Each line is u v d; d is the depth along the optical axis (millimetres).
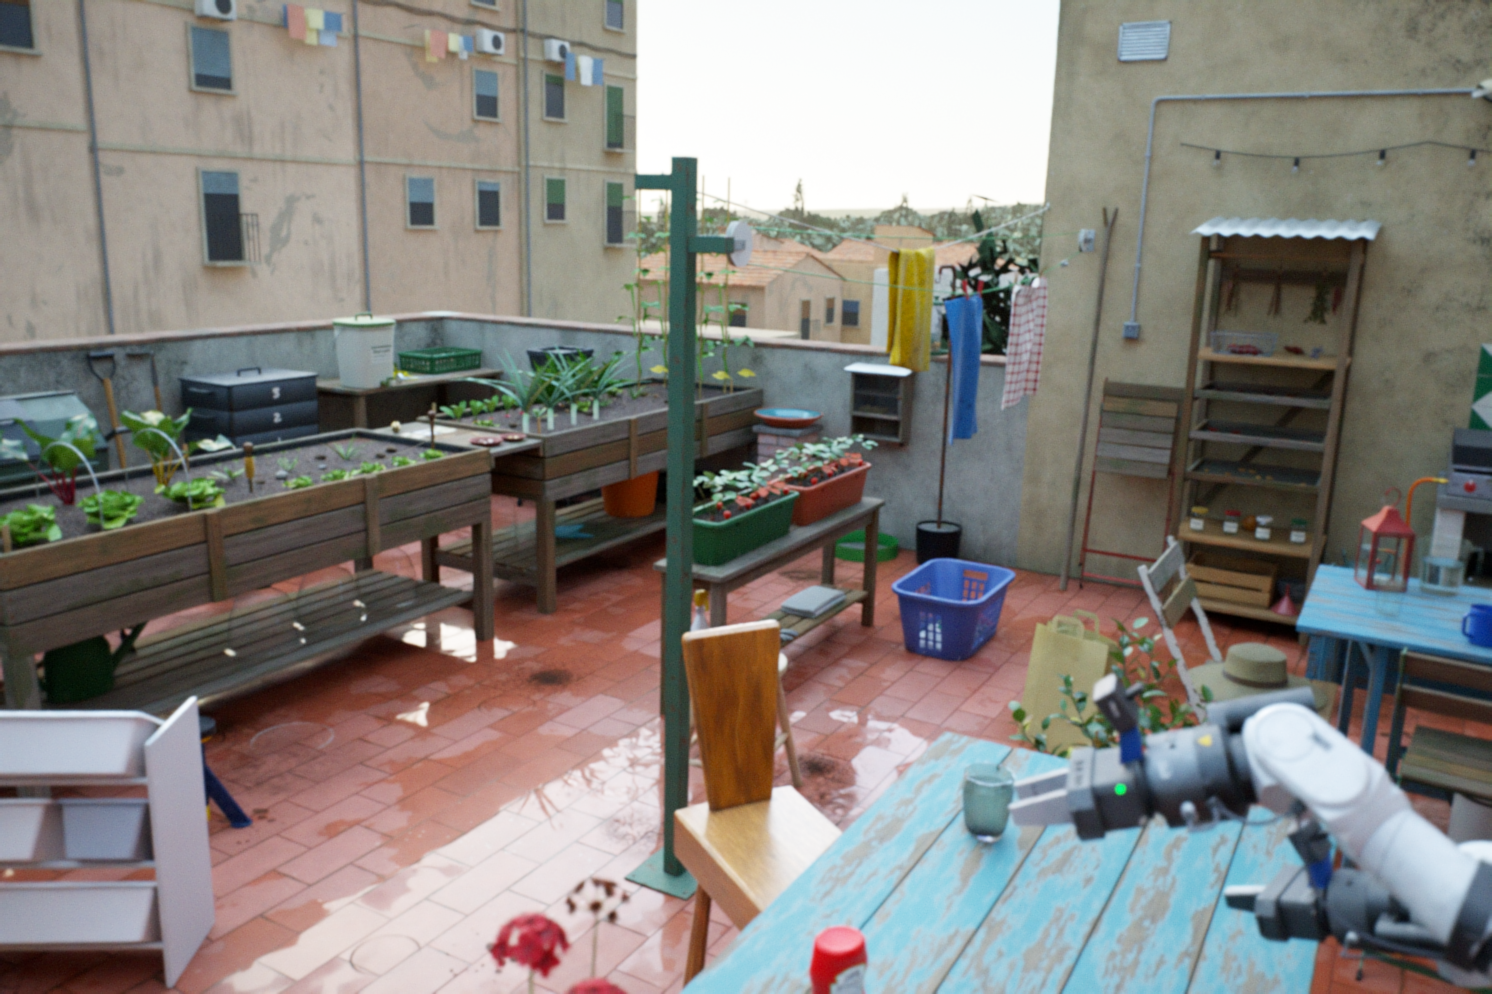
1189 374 5122
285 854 3238
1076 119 5592
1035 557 6082
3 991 2648
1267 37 5138
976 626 4788
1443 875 955
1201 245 5004
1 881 3074
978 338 4342
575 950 2850
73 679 3709
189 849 2758
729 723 2595
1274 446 5010
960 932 1661
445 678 4484
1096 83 5519
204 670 4021
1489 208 4851
